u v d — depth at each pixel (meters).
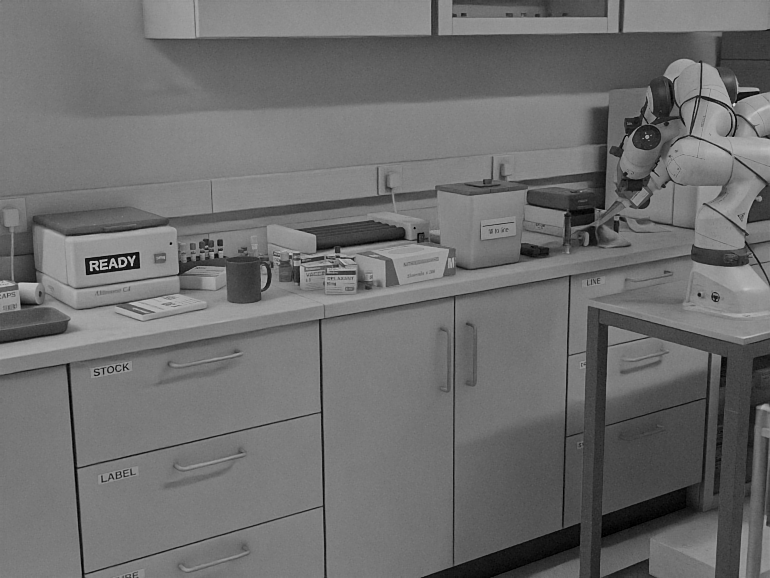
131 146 2.894
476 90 3.506
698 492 3.579
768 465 1.888
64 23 2.741
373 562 2.830
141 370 2.368
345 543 2.768
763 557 2.735
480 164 3.505
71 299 2.545
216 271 2.775
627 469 3.328
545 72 3.655
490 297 2.894
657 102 2.751
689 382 3.420
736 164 2.474
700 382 3.450
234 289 2.584
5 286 2.497
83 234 2.765
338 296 2.652
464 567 3.100
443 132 3.462
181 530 2.495
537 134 3.684
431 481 2.893
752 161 2.475
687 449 3.473
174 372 2.413
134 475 2.403
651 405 3.338
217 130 3.024
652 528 3.470
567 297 3.055
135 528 2.428
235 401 2.514
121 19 2.819
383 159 3.351
